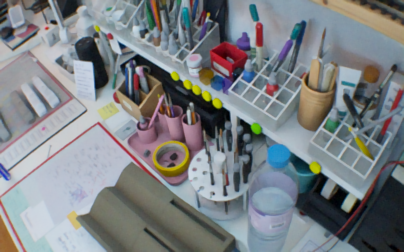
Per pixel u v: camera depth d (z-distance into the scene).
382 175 0.708
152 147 0.942
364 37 0.551
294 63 0.654
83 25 1.178
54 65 1.289
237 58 0.770
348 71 0.512
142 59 1.181
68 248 0.753
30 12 1.625
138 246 0.702
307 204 0.693
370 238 0.597
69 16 1.474
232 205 0.784
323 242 0.690
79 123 1.047
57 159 0.944
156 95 0.965
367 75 0.527
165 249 0.675
